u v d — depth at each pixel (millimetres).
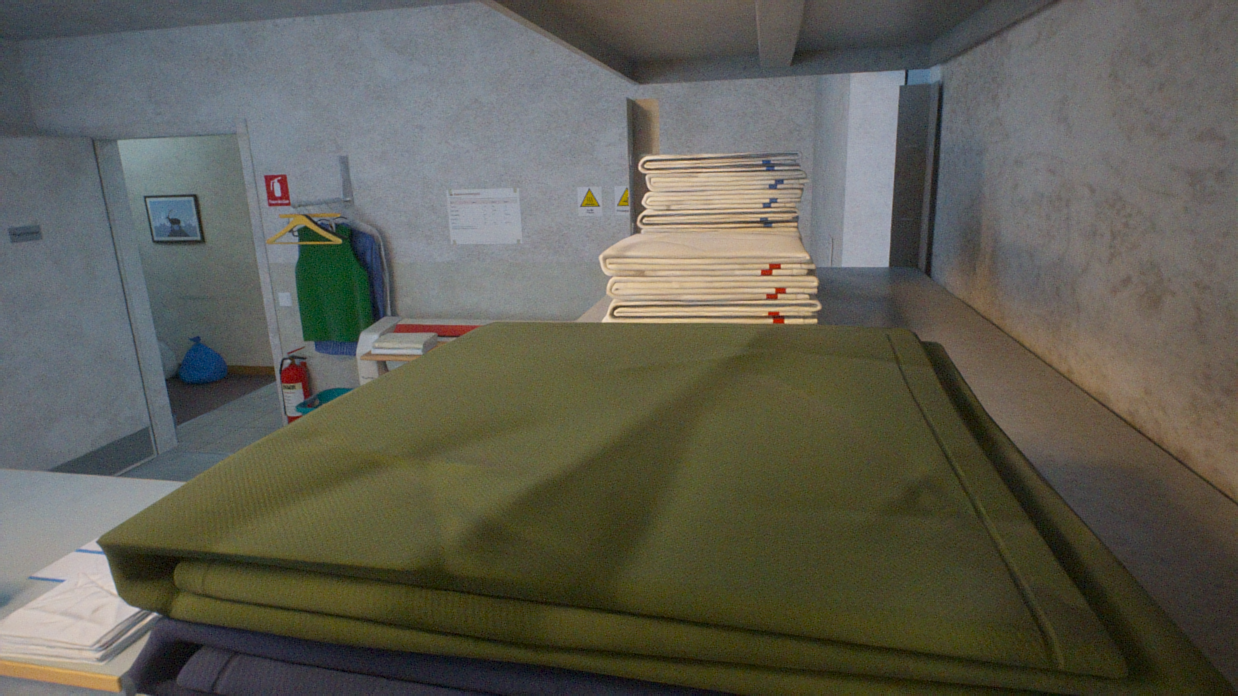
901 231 943
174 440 4736
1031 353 528
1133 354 408
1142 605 123
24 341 3736
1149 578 249
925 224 910
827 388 222
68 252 3964
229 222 6084
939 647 109
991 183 672
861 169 1912
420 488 163
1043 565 124
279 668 143
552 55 3469
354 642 135
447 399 223
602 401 218
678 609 122
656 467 171
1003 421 397
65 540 1791
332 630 136
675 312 575
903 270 921
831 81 2415
